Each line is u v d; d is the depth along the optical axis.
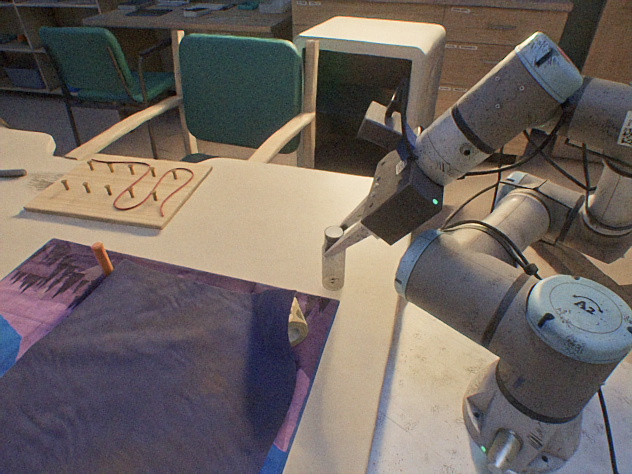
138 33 3.034
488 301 0.393
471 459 0.450
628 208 0.454
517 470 0.434
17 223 0.743
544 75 0.330
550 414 0.390
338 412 0.455
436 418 0.488
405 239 0.692
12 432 0.435
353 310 0.571
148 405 0.461
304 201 0.786
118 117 3.008
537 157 2.560
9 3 3.040
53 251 0.678
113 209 0.753
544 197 0.550
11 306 0.582
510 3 1.913
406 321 0.605
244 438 0.431
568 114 0.394
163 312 0.570
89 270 0.640
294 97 1.417
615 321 0.343
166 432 0.436
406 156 0.434
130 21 2.468
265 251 0.673
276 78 1.405
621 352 0.329
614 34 2.070
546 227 0.542
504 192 0.593
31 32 3.184
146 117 1.424
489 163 2.505
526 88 0.340
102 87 2.175
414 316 0.612
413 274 0.439
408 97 1.487
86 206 0.762
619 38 2.074
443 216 2.079
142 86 2.164
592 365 0.337
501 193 0.596
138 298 0.591
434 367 0.543
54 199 0.783
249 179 0.853
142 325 0.552
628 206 0.450
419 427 0.480
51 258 0.664
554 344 0.345
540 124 0.400
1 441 0.427
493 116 0.363
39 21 3.232
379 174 0.495
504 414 0.424
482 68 2.144
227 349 0.520
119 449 0.422
